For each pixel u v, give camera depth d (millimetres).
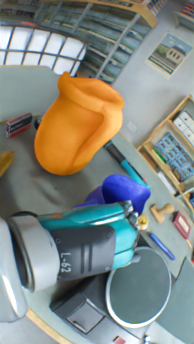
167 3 669
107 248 78
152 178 553
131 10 772
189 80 1141
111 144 481
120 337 151
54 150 262
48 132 247
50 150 264
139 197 290
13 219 60
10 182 284
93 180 403
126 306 194
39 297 184
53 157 274
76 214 81
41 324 148
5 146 323
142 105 1669
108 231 81
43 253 53
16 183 291
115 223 88
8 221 66
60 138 244
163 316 235
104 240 77
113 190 329
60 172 312
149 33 1102
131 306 197
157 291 237
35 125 404
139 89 1596
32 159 344
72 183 364
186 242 449
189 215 1724
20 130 359
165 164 1649
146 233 385
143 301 211
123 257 87
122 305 193
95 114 216
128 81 1638
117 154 476
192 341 174
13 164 310
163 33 1004
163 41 1070
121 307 190
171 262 364
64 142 248
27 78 561
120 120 204
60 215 82
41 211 287
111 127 201
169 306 261
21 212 168
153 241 380
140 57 1368
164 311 247
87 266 70
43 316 161
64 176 364
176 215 485
